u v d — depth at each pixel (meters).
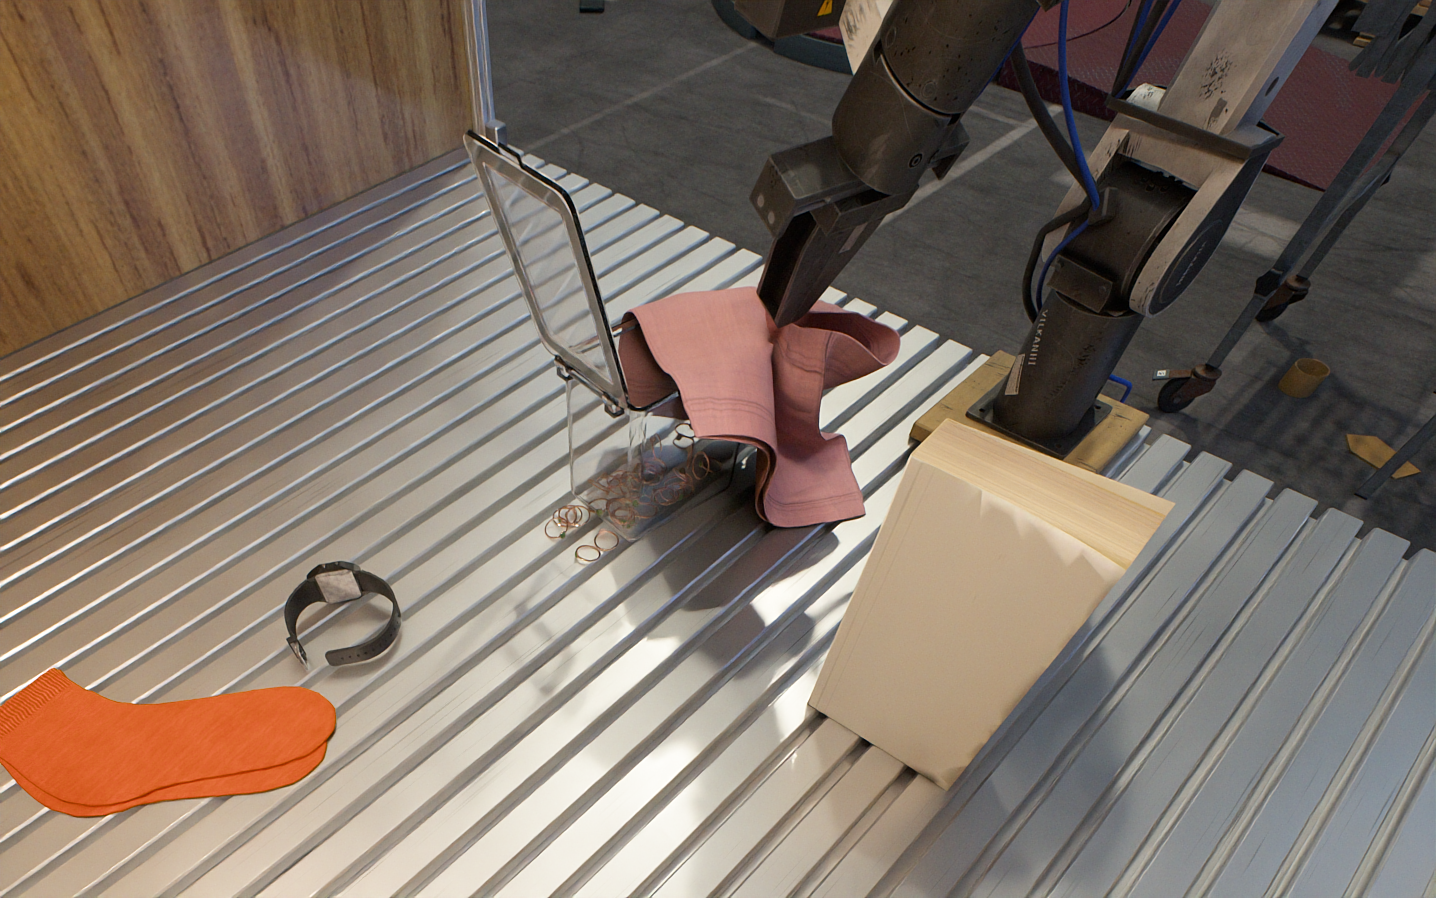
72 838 0.453
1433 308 2.034
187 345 0.684
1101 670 0.510
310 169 0.764
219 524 0.577
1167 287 0.488
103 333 0.697
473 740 0.485
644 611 0.535
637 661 0.515
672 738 0.485
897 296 2.071
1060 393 0.562
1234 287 2.085
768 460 0.506
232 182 0.722
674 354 0.496
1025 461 0.337
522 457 0.612
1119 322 0.518
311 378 0.661
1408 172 2.377
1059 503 0.325
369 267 0.743
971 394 0.625
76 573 0.554
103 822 0.460
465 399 0.647
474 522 0.584
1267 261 2.145
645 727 0.490
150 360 0.679
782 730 0.488
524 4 3.033
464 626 0.530
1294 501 0.585
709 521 0.580
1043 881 0.452
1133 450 0.616
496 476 0.602
